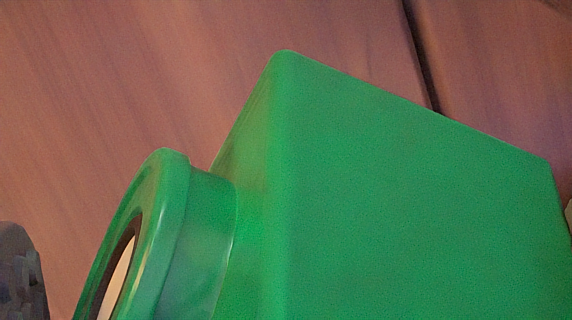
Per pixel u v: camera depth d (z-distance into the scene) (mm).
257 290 75
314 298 74
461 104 234
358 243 81
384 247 82
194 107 212
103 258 102
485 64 232
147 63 205
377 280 79
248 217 85
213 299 84
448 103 234
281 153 86
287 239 78
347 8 215
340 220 82
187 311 83
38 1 193
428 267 83
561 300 87
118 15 199
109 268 98
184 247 85
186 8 204
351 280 78
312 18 214
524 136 244
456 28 226
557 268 91
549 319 85
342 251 80
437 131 99
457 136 100
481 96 235
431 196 90
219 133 217
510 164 100
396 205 87
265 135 90
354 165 89
